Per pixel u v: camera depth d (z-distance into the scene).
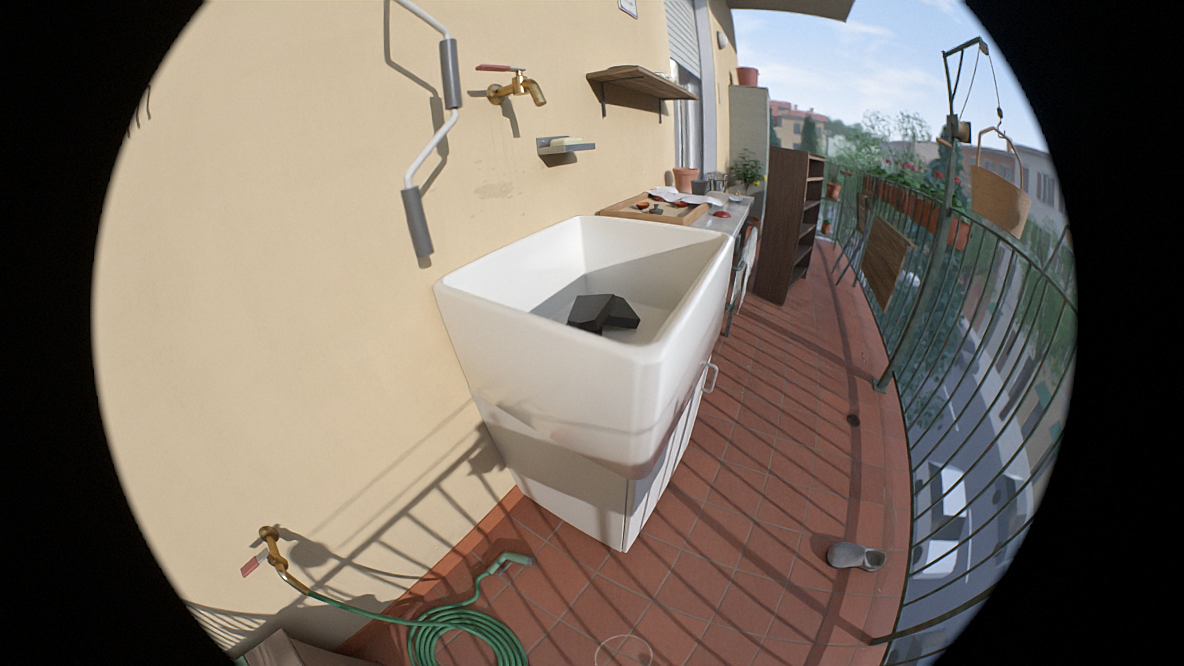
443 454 0.641
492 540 0.818
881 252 1.329
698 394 0.817
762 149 2.482
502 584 0.680
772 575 0.589
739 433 1.111
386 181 0.399
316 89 0.234
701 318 0.436
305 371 0.346
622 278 0.857
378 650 0.363
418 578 0.596
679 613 0.562
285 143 0.232
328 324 0.374
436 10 0.315
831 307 1.820
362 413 0.450
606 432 0.405
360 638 0.357
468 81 0.447
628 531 0.604
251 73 0.124
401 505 0.544
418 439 0.572
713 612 0.540
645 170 1.158
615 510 0.564
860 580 0.423
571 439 0.478
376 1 0.219
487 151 0.548
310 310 0.342
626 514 0.548
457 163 0.502
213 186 0.151
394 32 0.284
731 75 2.421
